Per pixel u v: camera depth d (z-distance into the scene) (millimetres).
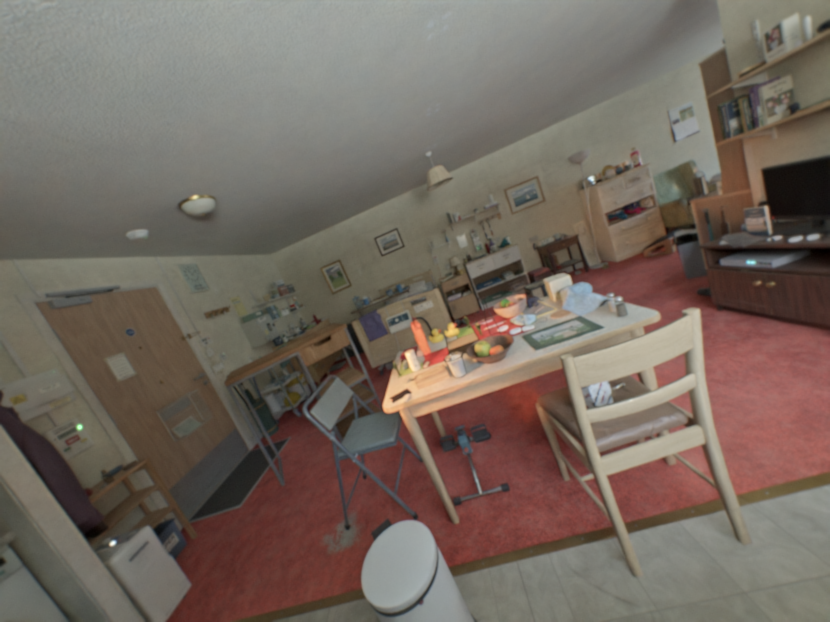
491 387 1259
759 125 1732
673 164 4555
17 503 1191
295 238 4854
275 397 3824
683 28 2881
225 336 3538
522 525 1292
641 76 3925
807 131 1691
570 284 1636
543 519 1280
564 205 4789
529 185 4755
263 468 2726
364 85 1713
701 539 1005
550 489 1399
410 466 1949
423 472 1847
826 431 1165
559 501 1327
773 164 1899
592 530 1164
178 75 1172
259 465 2814
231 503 2382
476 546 1285
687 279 2933
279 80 1412
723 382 1584
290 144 2004
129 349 2468
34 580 1267
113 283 2544
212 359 3233
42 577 1291
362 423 1794
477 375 1208
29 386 1763
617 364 822
